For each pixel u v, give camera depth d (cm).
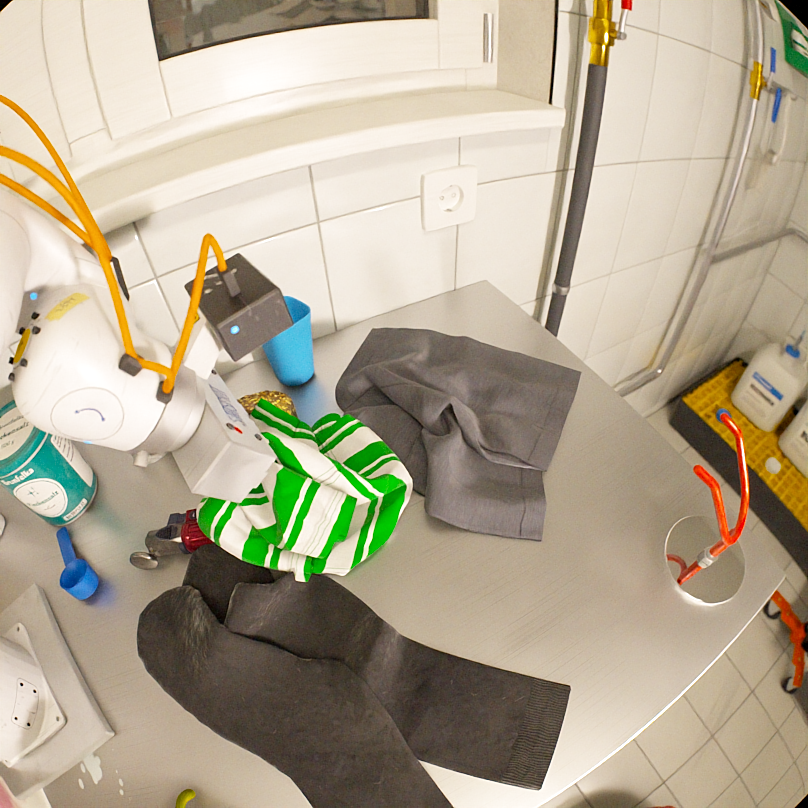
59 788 23.7
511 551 40.8
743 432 137.9
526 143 55.8
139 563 39.3
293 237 50.9
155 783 26.6
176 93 40.8
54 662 31.7
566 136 57.6
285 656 33.9
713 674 98.5
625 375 125.0
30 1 19.4
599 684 31.7
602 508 43.0
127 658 34.3
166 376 23.1
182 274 47.0
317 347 61.4
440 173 52.5
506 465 46.7
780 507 118.2
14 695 24.5
